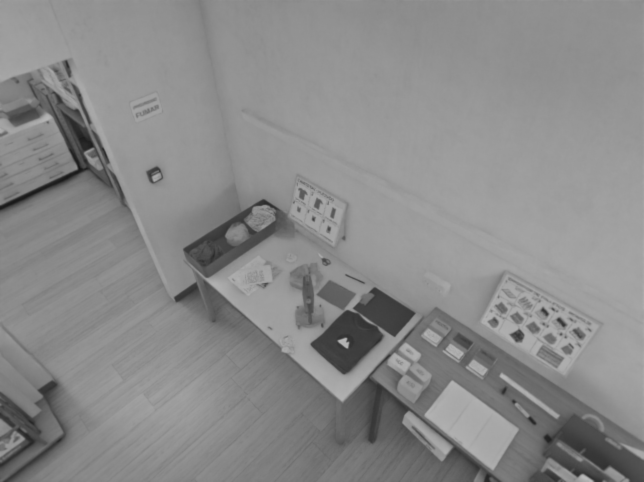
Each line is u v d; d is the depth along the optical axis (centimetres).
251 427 288.9
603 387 191.6
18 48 198.9
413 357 219.9
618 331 171.1
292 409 297.4
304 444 280.3
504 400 206.9
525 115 152.3
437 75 168.9
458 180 189.2
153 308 361.5
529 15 133.9
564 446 175.8
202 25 262.5
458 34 153.8
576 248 165.5
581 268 168.5
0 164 430.0
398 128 197.7
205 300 328.8
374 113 203.3
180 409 298.5
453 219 200.4
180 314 356.7
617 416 194.5
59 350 333.5
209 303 334.2
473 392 210.3
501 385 212.5
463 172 185.0
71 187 485.1
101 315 357.1
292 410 296.9
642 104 124.8
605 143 138.0
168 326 348.3
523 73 145.0
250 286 280.5
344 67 201.1
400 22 167.8
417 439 281.0
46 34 204.6
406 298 265.4
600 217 152.2
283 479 265.2
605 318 172.4
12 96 472.4
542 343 192.2
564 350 186.4
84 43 219.1
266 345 334.2
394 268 257.7
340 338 247.1
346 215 263.8
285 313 264.8
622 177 139.7
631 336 168.0
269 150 286.9
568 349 185.1
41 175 469.7
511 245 187.2
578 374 198.4
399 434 283.6
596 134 138.6
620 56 122.4
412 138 195.0
